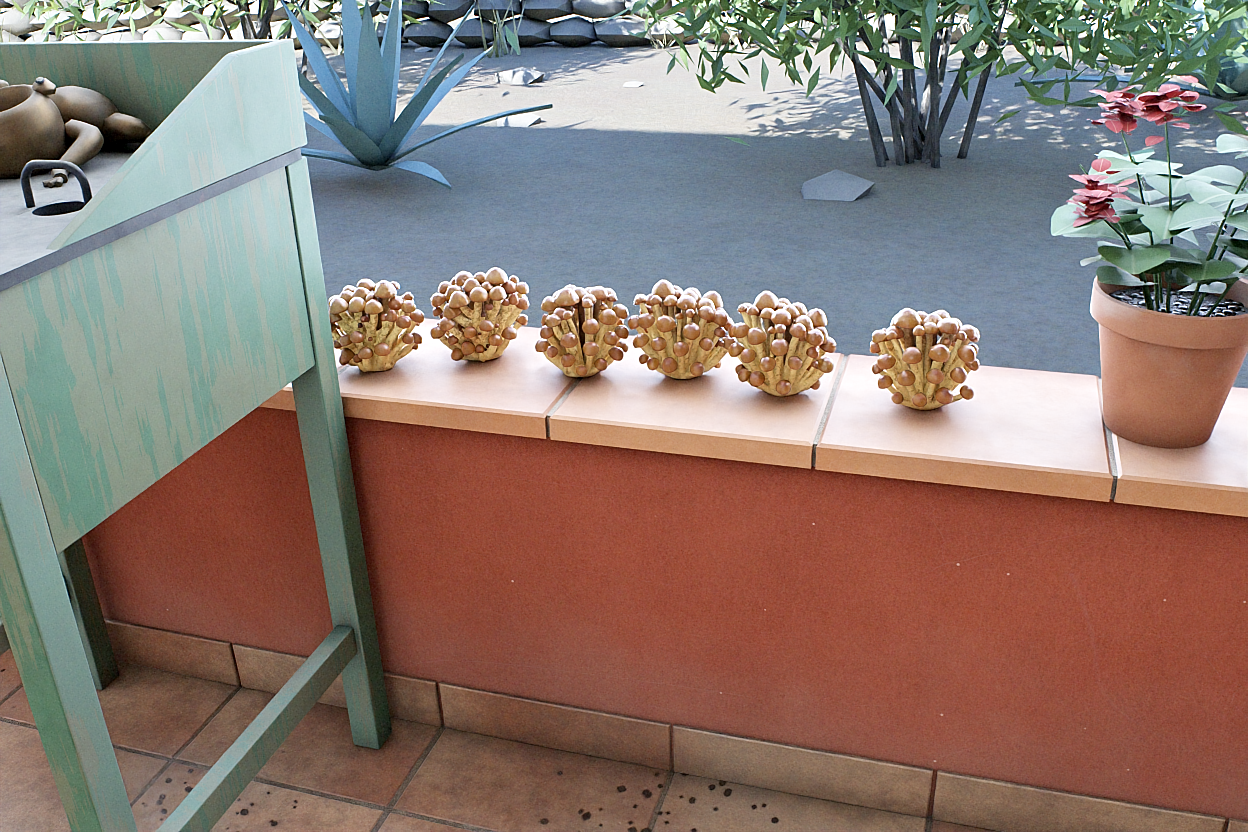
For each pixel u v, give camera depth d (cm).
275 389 123.4
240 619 162.5
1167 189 111.9
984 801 136.4
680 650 141.3
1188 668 121.9
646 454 131.0
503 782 148.5
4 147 112.2
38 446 91.9
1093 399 129.7
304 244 125.6
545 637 146.9
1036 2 351.9
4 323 87.3
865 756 139.7
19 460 89.8
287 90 119.1
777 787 145.0
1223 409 126.2
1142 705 125.4
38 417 91.6
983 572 124.5
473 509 141.7
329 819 143.4
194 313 109.1
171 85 124.0
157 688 167.9
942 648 130.0
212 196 109.3
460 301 139.6
